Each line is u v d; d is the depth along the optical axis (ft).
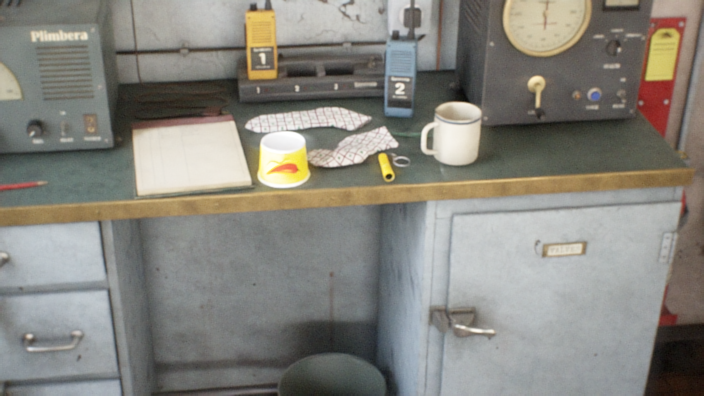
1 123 5.872
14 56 5.684
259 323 8.110
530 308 6.347
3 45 5.645
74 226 5.625
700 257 8.377
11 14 5.764
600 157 6.068
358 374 7.517
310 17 6.891
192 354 8.175
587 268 6.250
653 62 7.366
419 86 6.949
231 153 5.963
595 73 6.284
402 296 6.954
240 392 7.711
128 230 6.644
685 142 7.717
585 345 6.560
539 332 6.454
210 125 6.291
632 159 6.050
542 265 6.192
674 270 8.409
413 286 6.508
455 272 6.131
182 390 7.701
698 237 8.271
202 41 6.873
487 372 6.563
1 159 5.967
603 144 6.218
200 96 6.769
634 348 6.629
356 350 8.380
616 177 5.893
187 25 6.804
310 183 5.756
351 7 6.895
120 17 6.715
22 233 5.603
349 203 5.739
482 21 6.209
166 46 6.857
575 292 6.331
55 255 5.700
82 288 5.887
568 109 6.385
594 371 6.683
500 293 6.256
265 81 6.652
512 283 6.230
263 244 7.745
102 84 5.836
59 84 5.802
